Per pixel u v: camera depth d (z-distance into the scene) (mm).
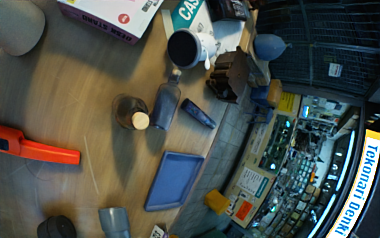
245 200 2028
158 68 212
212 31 262
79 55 135
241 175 2295
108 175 196
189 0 209
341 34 1095
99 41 146
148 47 193
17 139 80
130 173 222
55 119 131
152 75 209
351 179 717
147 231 281
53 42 105
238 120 2172
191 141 297
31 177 105
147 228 279
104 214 160
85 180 171
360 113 831
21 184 89
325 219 900
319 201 2172
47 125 124
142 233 272
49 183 128
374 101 592
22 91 89
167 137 255
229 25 291
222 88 280
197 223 2328
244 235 3586
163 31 199
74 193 159
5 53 55
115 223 157
